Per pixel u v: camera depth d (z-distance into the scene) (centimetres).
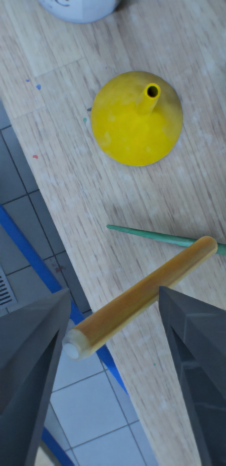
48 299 12.7
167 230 31.1
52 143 29.9
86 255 31.0
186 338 10.9
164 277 15.0
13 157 113.3
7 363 8.0
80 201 30.5
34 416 10.4
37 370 11.5
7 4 28.5
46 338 11.1
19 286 117.8
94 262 31.1
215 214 31.2
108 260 31.1
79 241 30.8
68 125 29.8
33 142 29.8
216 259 31.6
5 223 102.1
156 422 33.0
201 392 10.9
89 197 30.5
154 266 31.4
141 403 32.7
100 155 30.2
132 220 30.9
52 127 29.7
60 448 49.9
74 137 29.9
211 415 10.4
